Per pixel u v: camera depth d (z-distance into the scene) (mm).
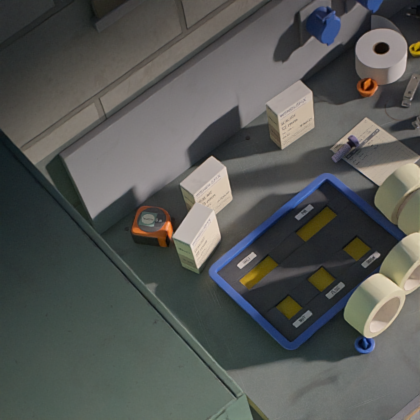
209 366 1040
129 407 1030
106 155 1634
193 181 1684
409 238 1583
